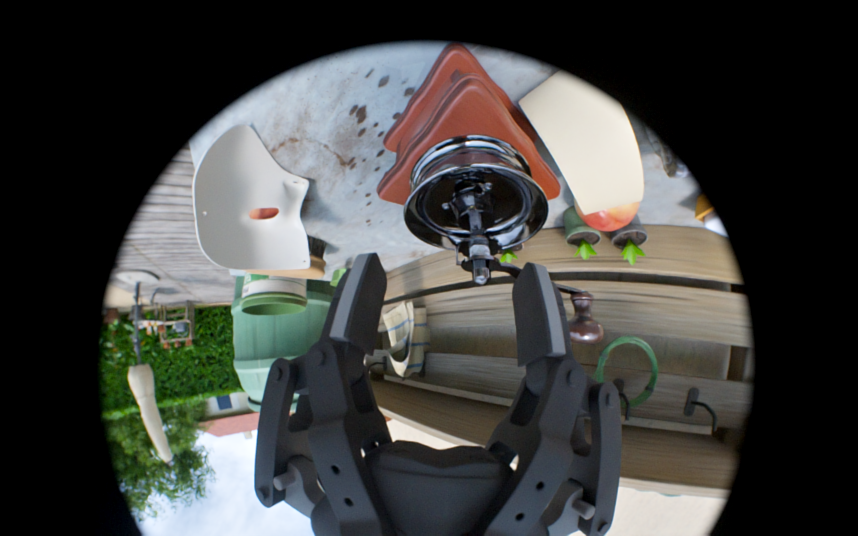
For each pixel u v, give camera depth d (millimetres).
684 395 93
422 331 423
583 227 138
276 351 472
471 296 348
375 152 99
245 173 55
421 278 427
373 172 130
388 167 124
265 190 87
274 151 56
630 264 135
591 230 133
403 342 381
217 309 2065
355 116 51
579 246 167
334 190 147
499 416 332
